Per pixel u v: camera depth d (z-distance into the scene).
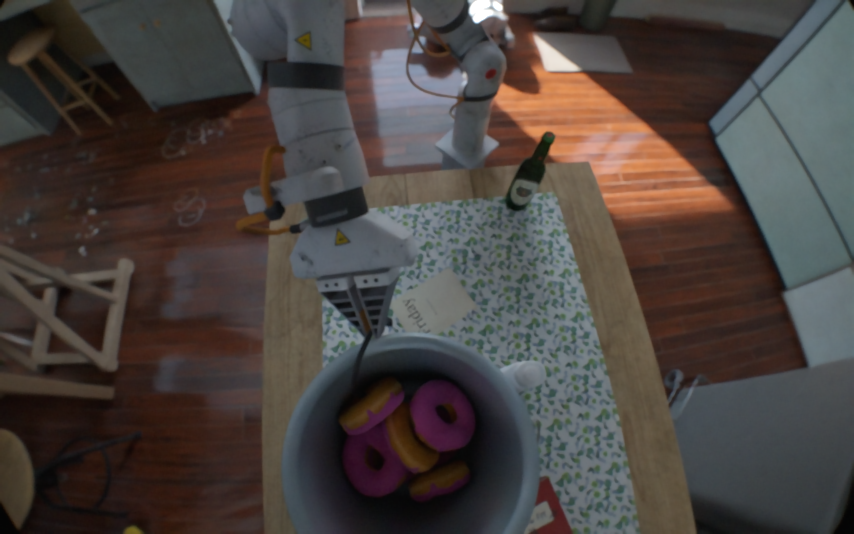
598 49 2.165
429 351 0.410
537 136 1.841
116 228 1.584
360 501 0.463
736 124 1.678
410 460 0.425
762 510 0.582
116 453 1.183
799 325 1.391
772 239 1.547
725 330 1.433
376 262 0.320
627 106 1.963
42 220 1.598
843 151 1.131
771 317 1.457
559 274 0.728
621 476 0.573
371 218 0.313
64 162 1.756
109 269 1.496
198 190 1.675
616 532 0.535
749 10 2.275
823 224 1.266
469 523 0.401
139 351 1.352
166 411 1.263
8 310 1.390
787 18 2.306
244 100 1.923
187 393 1.296
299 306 0.692
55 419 1.212
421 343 0.402
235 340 1.388
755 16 2.306
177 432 1.234
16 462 0.705
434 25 0.615
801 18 1.202
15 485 0.681
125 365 1.325
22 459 0.714
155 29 1.437
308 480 0.368
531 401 0.628
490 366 0.392
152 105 1.856
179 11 1.384
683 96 2.030
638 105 1.971
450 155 0.993
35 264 0.978
